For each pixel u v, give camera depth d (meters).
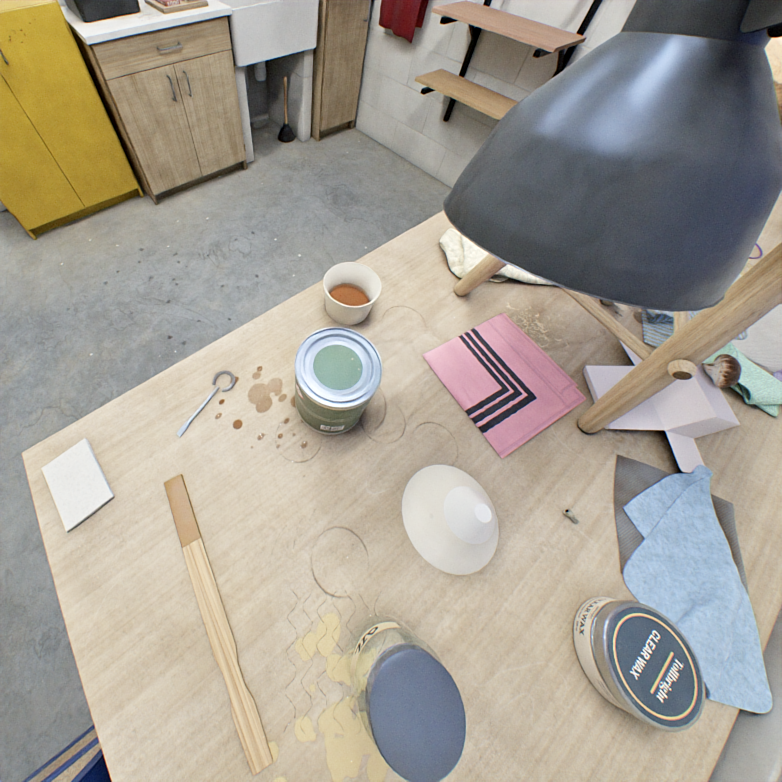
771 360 0.551
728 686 0.325
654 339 0.572
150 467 0.455
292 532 0.414
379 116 2.423
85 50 1.510
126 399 0.510
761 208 0.150
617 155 0.154
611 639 0.318
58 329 1.576
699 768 0.293
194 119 1.863
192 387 0.522
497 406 0.502
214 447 0.471
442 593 0.379
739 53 0.139
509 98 1.607
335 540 0.409
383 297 0.625
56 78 1.480
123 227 1.985
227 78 1.814
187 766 0.301
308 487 0.443
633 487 0.440
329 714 0.322
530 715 0.320
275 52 1.893
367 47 2.212
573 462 0.461
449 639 0.356
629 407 0.416
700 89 0.142
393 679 0.255
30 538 1.101
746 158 0.140
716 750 0.299
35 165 1.661
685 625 0.340
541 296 0.629
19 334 1.558
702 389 0.438
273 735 0.314
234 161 2.211
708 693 0.318
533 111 0.188
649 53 0.153
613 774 0.294
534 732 0.313
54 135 1.624
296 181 2.254
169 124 1.801
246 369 0.540
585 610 0.359
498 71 1.659
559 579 0.385
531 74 1.552
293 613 0.369
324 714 0.322
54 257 1.843
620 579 0.384
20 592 1.017
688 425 0.440
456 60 1.797
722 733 0.306
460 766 0.301
